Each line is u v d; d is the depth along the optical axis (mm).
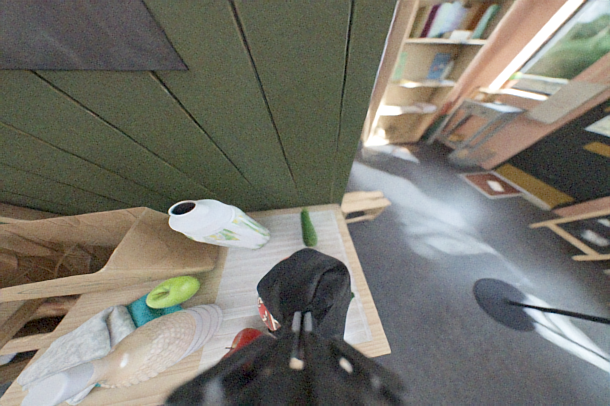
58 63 139
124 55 140
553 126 1404
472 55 1512
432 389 709
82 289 277
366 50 163
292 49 154
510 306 911
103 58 140
